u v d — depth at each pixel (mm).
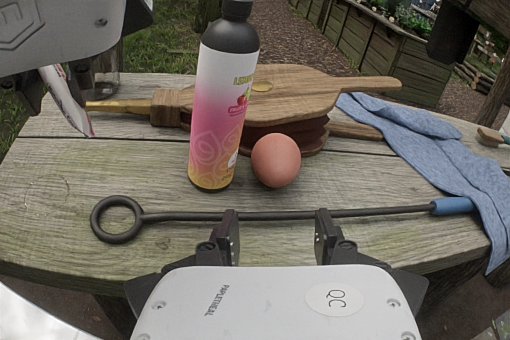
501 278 1022
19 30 70
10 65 84
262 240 311
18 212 252
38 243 236
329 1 3389
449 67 2224
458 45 549
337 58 2815
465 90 3642
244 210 336
